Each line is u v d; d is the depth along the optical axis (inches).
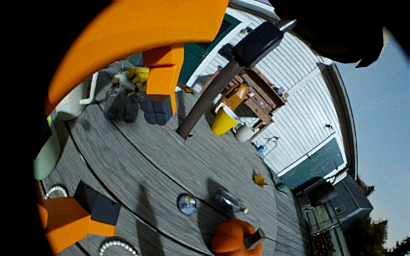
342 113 77.39
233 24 51.44
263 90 83.81
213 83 9.60
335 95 70.55
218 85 9.68
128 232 4.43
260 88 83.19
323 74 63.97
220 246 6.78
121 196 5.23
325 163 110.22
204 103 10.85
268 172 112.93
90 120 4.53
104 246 2.61
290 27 5.31
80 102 2.83
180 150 11.67
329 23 4.99
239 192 14.87
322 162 110.26
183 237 6.97
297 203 129.42
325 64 58.20
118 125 7.04
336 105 75.77
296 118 91.97
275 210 18.92
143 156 8.05
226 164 16.47
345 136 89.07
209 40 2.16
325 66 58.79
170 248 5.81
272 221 16.27
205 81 84.26
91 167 4.05
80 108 3.19
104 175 4.74
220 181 13.54
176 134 12.49
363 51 3.88
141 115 9.72
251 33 5.96
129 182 6.15
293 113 90.10
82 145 3.62
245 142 27.49
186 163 11.34
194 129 15.81
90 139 4.36
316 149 103.49
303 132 97.98
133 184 6.33
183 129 12.72
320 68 61.39
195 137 14.84
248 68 9.37
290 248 63.44
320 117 86.24
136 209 5.65
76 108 2.68
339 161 105.20
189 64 75.50
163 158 9.55
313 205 119.40
